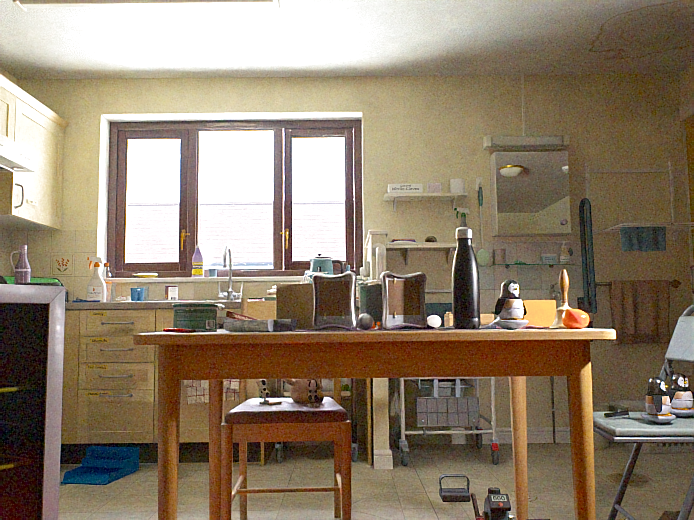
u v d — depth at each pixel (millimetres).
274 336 1589
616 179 4218
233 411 2158
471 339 1589
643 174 4222
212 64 4060
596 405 3853
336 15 3425
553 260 4058
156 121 4415
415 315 1692
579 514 1606
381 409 3431
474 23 3534
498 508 1837
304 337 1589
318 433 2151
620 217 4195
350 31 3616
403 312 1681
